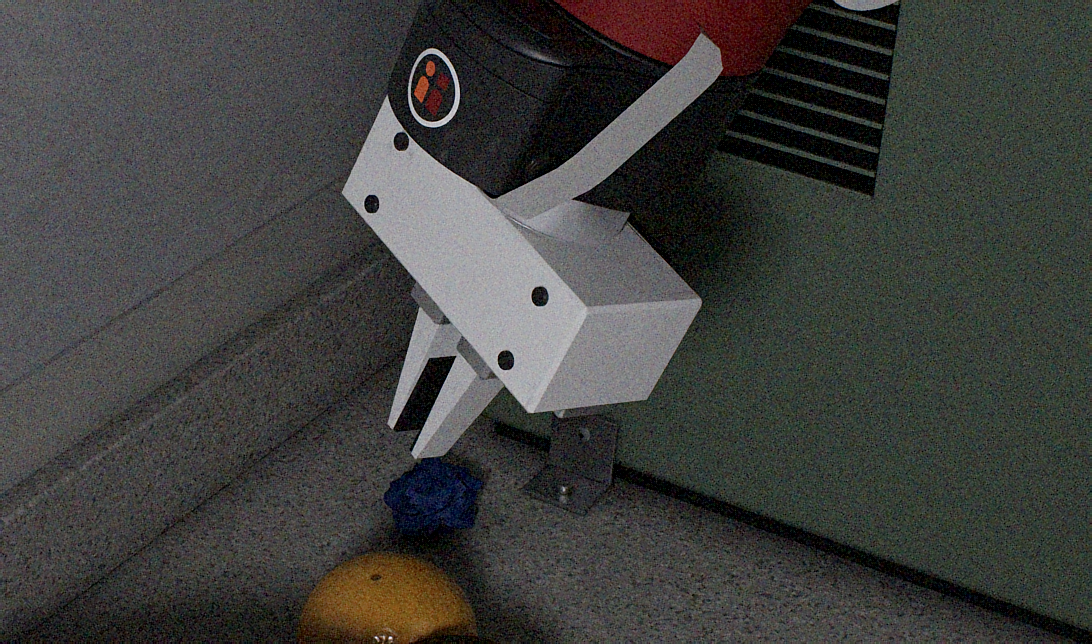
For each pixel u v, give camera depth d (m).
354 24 1.132
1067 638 1.022
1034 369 0.966
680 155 0.655
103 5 0.951
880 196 0.977
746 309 1.042
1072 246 0.932
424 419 0.761
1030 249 0.944
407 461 1.148
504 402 1.148
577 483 1.128
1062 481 0.980
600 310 0.659
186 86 1.023
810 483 1.060
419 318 0.740
